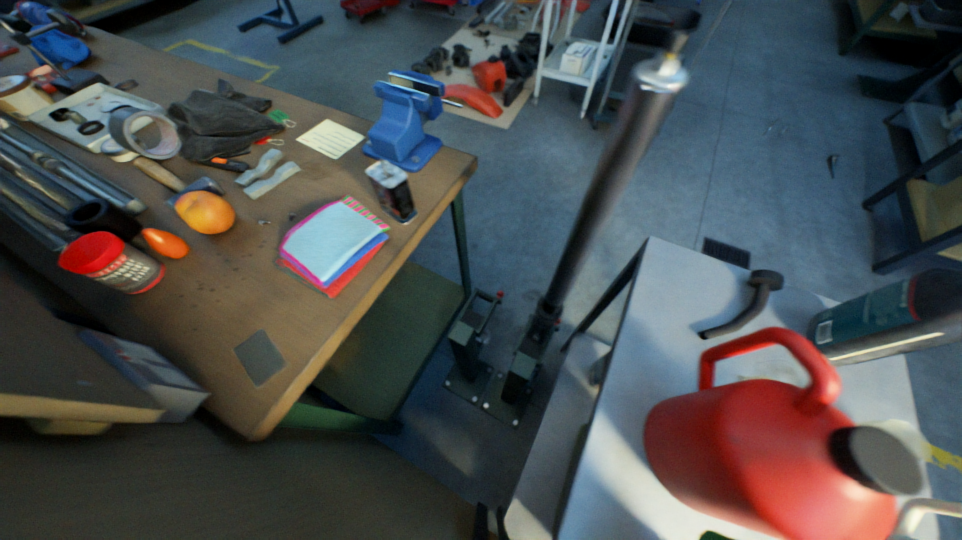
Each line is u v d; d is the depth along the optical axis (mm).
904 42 2791
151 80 946
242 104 806
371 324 1218
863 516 243
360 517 456
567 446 982
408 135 677
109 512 230
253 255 582
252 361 473
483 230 1737
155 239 538
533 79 2585
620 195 355
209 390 453
